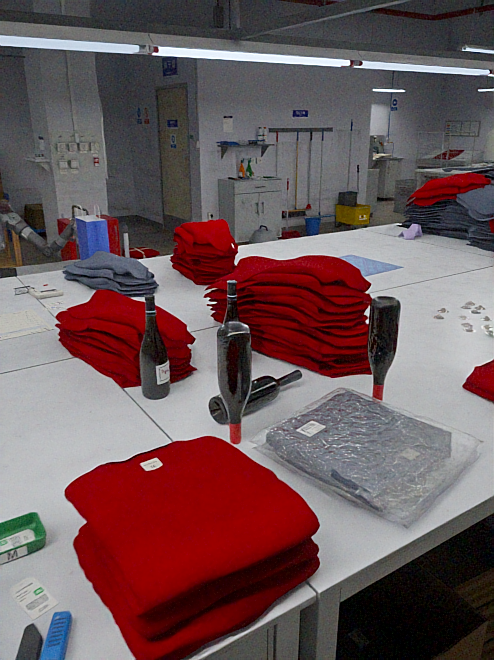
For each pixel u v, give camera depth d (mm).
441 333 2039
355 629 1745
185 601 815
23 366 1779
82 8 5936
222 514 919
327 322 1676
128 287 2494
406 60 3181
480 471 1234
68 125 6206
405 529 1059
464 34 12334
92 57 6133
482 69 3694
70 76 6049
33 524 1068
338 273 1737
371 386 1633
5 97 8231
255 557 845
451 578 2103
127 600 792
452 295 2484
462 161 12212
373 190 9875
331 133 8574
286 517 912
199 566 815
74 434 1388
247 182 7508
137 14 8887
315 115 8316
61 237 3906
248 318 1906
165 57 7787
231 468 1041
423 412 1486
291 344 1727
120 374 1672
